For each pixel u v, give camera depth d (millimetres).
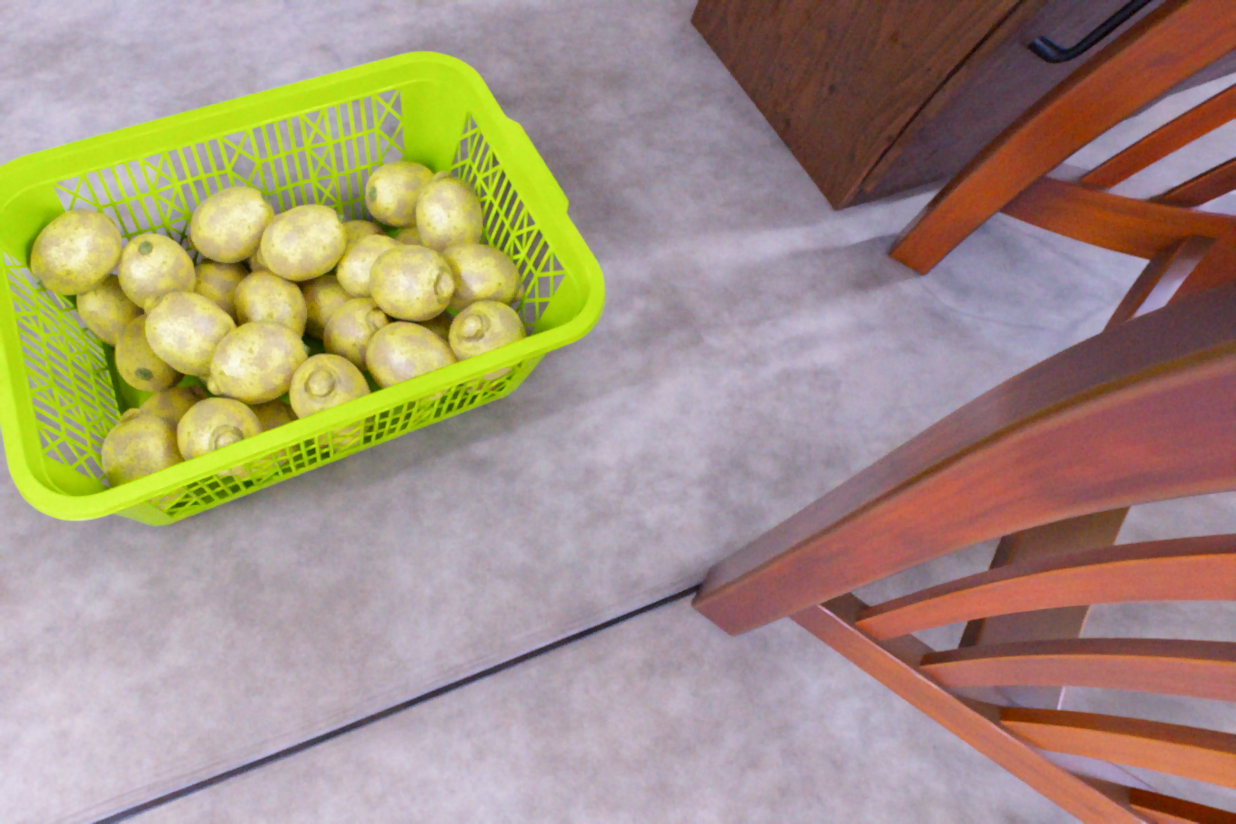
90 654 692
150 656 693
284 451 731
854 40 868
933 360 874
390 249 710
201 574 729
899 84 830
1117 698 716
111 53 1055
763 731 683
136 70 1041
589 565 748
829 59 908
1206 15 673
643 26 1126
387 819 641
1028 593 433
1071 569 403
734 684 701
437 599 727
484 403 817
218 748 661
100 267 713
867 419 835
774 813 653
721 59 1093
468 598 728
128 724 666
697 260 927
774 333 882
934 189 999
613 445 808
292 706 679
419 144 844
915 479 412
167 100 1016
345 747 665
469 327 670
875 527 461
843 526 482
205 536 746
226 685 685
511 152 716
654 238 940
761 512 780
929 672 557
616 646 713
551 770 663
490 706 685
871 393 850
